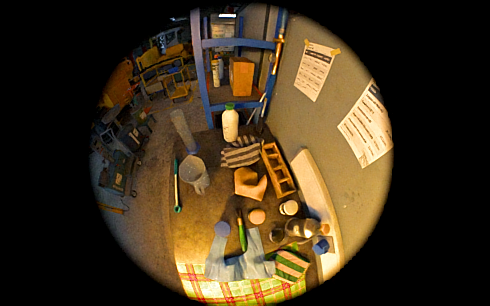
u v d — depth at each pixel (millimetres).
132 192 1050
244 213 438
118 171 906
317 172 333
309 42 190
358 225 142
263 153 571
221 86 791
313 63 230
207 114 648
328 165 292
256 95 716
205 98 547
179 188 477
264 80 693
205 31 618
